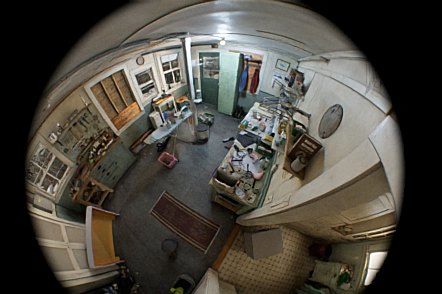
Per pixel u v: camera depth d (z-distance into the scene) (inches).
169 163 92.66
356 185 5.85
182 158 100.91
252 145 63.18
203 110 143.07
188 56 46.95
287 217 22.47
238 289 48.97
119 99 65.80
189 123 126.68
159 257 59.24
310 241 61.89
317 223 44.06
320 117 17.31
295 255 58.13
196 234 69.62
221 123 127.43
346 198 7.85
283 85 76.59
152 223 71.50
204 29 21.09
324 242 58.33
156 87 93.42
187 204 80.33
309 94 26.18
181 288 44.24
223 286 45.48
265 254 45.94
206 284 36.07
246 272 55.68
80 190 45.31
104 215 57.57
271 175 45.88
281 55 54.71
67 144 34.86
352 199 7.12
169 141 112.13
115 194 80.44
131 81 63.48
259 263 58.50
